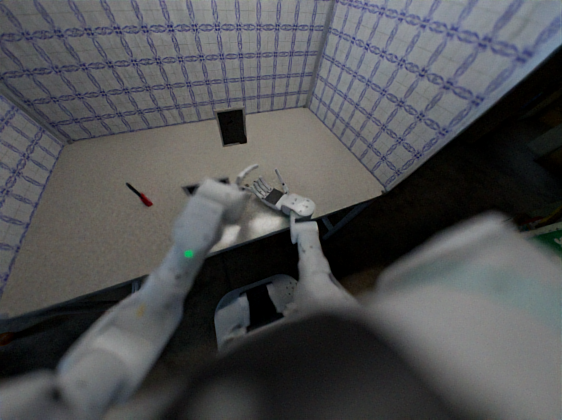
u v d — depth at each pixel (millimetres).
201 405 55
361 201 711
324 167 815
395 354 54
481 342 53
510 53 344
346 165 834
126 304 293
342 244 1409
